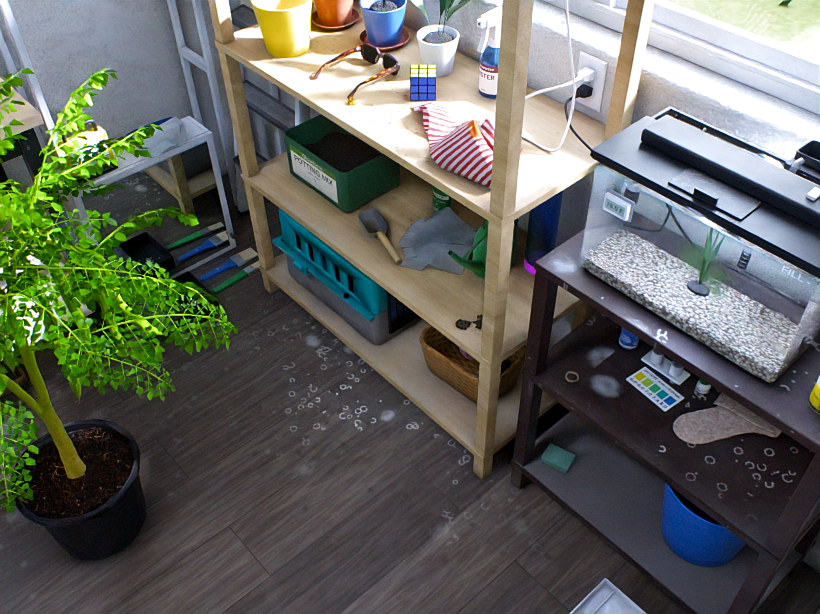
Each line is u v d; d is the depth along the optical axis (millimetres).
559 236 2027
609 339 1850
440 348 2274
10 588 1913
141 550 1978
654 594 1879
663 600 1868
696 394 1733
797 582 1894
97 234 1391
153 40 2605
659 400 1721
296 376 2365
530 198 1553
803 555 1834
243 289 2630
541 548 1966
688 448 1635
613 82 1667
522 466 2014
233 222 2877
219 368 2391
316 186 2221
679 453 1627
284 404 2292
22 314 1274
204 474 2130
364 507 2053
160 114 2762
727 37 1570
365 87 1857
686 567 1818
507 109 1354
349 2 2031
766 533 1498
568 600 1872
